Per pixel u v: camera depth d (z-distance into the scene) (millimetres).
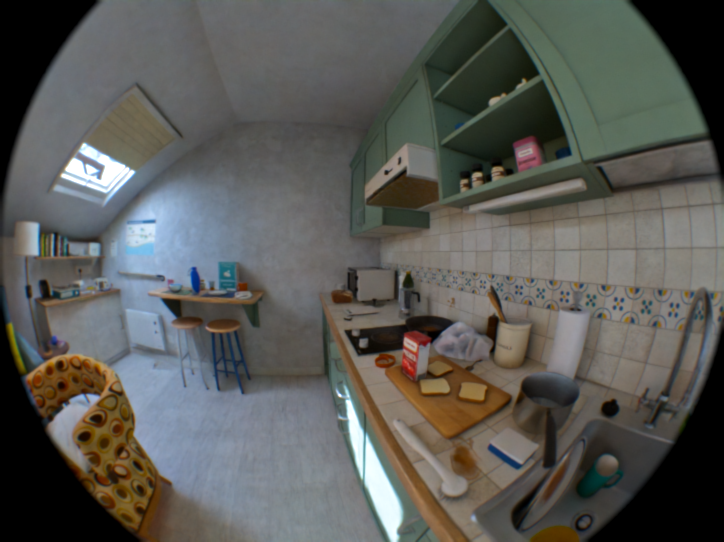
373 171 1380
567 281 453
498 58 374
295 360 1896
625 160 146
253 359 1774
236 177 1750
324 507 483
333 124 2012
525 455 168
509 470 164
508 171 538
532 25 171
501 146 583
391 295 1677
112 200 1069
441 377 522
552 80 208
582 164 217
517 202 458
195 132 1406
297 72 1189
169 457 433
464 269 967
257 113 1649
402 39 884
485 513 93
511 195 461
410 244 1525
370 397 472
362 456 555
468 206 631
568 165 240
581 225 403
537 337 537
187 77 796
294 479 653
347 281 2020
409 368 534
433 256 1237
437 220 1197
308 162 1952
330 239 2013
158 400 867
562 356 340
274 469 696
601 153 165
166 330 1487
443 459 241
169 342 1488
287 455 837
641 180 158
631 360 173
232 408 1165
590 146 183
